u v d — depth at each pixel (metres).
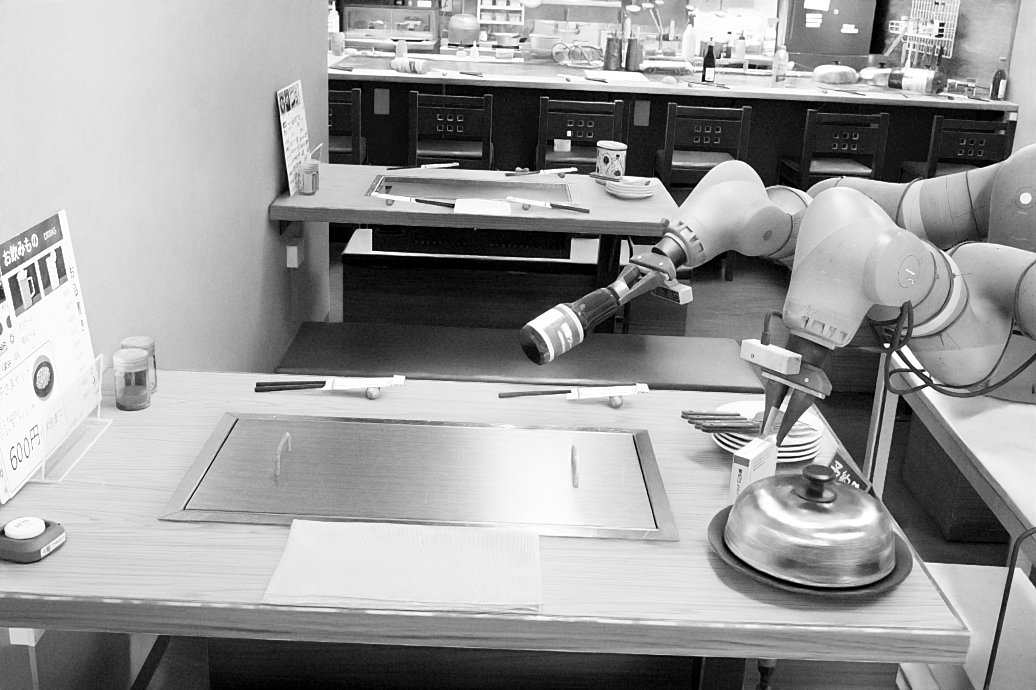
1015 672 1.937
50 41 1.605
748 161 5.588
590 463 1.591
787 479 1.364
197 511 1.404
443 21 8.132
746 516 1.310
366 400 1.793
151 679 2.227
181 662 2.286
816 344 1.500
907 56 7.284
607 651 1.228
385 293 3.849
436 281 3.835
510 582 1.270
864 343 3.910
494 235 3.396
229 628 1.220
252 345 3.047
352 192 3.384
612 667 1.913
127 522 1.376
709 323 4.679
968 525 2.913
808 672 1.916
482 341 2.961
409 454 1.594
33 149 1.565
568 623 1.217
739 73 6.234
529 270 3.814
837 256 1.460
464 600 1.227
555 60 6.226
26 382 1.478
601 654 1.905
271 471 1.521
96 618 1.216
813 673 1.917
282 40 3.272
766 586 1.298
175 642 2.351
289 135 3.295
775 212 1.929
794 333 1.512
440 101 5.085
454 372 2.737
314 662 1.911
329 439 1.631
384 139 5.557
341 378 1.882
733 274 5.324
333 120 5.113
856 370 3.941
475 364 2.792
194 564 1.289
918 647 1.226
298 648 1.903
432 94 5.488
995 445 1.811
